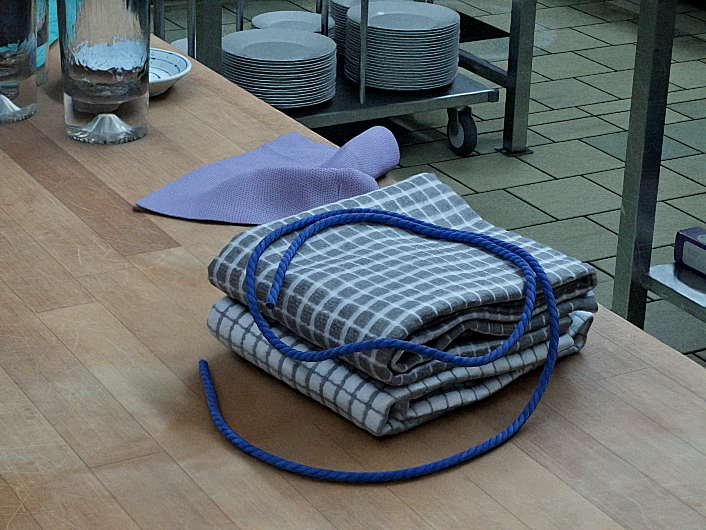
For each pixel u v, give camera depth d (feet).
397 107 12.518
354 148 4.140
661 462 2.981
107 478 2.873
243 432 3.033
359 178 3.965
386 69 12.640
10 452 2.943
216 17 11.480
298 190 3.952
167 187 4.104
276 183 3.977
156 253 3.758
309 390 3.083
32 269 3.657
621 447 3.025
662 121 8.879
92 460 2.927
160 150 4.370
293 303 3.072
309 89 12.214
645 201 9.011
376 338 2.941
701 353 10.033
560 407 3.156
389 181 4.215
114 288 3.581
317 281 3.077
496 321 3.117
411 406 3.044
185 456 2.949
